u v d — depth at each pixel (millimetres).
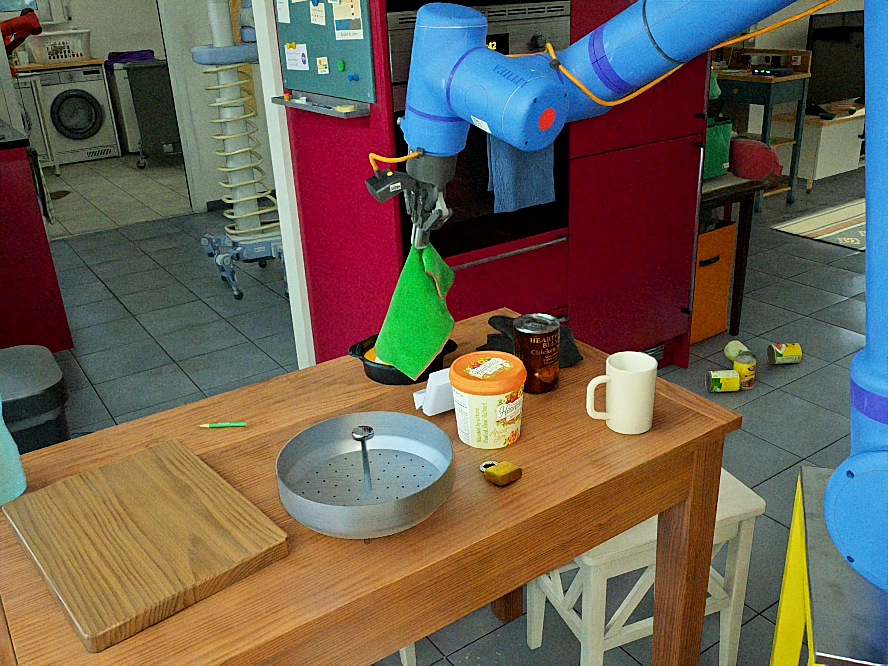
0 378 1697
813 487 1159
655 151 2644
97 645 855
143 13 8081
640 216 2698
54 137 7463
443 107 1141
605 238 2637
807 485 1164
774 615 1903
